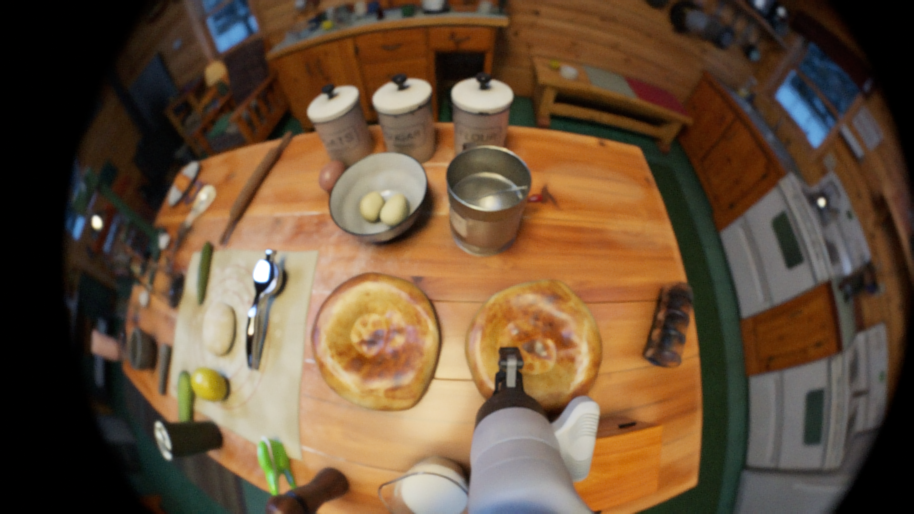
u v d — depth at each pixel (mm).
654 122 2077
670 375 391
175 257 388
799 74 723
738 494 754
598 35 1508
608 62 1728
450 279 444
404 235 472
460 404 361
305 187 507
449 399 363
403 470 305
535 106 1995
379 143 572
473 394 369
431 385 369
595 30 1470
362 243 459
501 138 497
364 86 1476
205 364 305
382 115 418
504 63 1853
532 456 132
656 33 1346
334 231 465
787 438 609
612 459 229
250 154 554
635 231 518
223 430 258
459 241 454
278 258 429
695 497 838
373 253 453
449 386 371
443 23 1110
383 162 468
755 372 1117
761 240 1217
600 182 568
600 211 531
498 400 228
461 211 364
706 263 1568
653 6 1111
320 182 458
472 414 355
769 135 1235
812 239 742
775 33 641
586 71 1713
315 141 573
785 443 606
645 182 588
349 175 441
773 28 620
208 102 1388
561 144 611
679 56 1471
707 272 1535
